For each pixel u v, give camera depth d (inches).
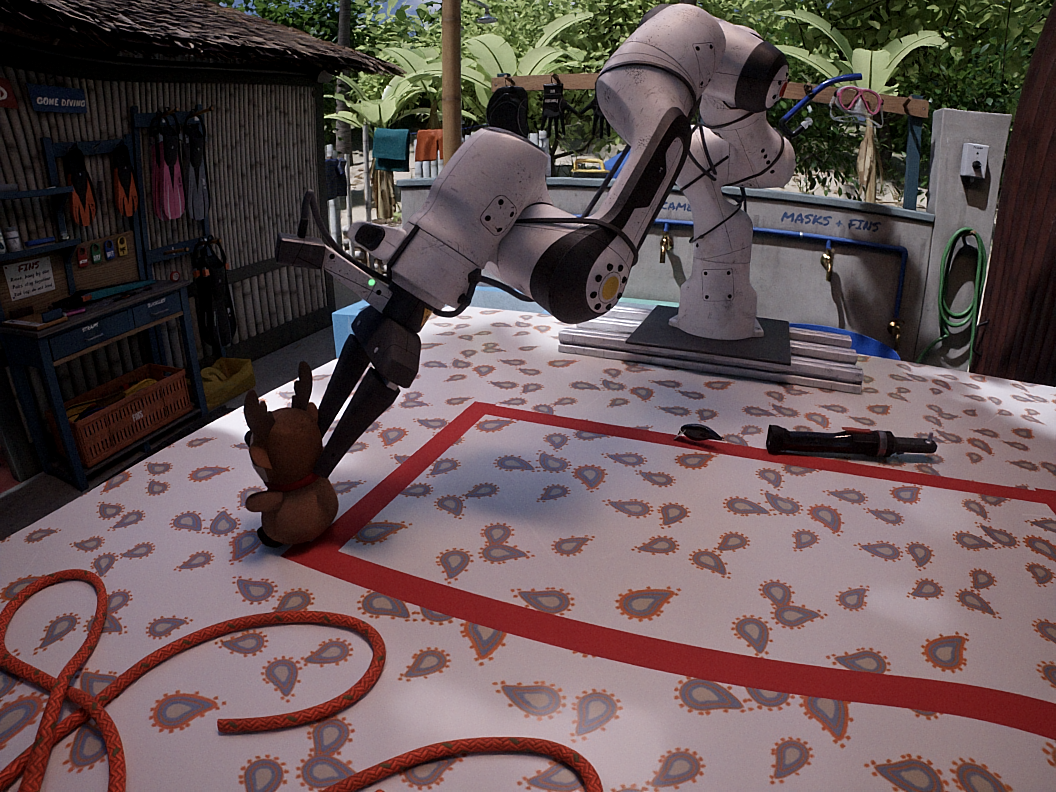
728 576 20.95
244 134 135.58
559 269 21.15
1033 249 50.29
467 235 21.03
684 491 26.64
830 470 27.91
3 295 82.42
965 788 11.64
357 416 21.16
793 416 34.06
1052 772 11.97
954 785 11.73
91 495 25.06
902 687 14.88
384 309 21.89
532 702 15.90
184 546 22.05
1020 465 27.06
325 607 19.44
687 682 16.36
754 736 14.17
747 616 18.88
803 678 15.95
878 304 85.52
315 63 133.64
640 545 22.98
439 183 21.01
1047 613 16.82
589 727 14.99
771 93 25.76
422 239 20.81
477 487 27.18
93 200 94.04
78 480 87.69
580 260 21.02
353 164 499.94
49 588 18.43
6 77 78.73
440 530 24.02
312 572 21.20
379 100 251.56
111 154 99.39
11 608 16.83
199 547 22.09
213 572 20.69
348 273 20.74
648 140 21.95
